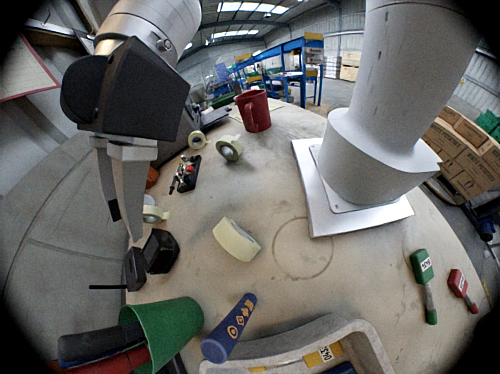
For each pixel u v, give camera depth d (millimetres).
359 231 92
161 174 302
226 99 533
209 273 113
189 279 111
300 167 155
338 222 98
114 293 77
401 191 56
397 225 70
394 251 58
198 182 218
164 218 184
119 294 85
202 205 181
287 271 97
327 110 1903
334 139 85
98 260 86
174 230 166
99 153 51
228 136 187
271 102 396
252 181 182
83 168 109
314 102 2151
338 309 53
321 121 235
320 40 901
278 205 147
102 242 114
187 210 184
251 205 158
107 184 65
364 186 73
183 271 119
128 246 169
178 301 74
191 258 130
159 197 235
